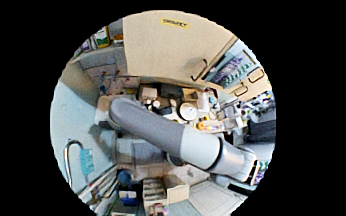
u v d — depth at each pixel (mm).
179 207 776
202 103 929
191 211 643
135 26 92
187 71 265
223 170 117
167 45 160
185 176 1512
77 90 397
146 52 180
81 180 343
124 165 1279
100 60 399
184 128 153
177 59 211
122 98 215
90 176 489
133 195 830
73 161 329
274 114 1128
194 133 145
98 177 622
